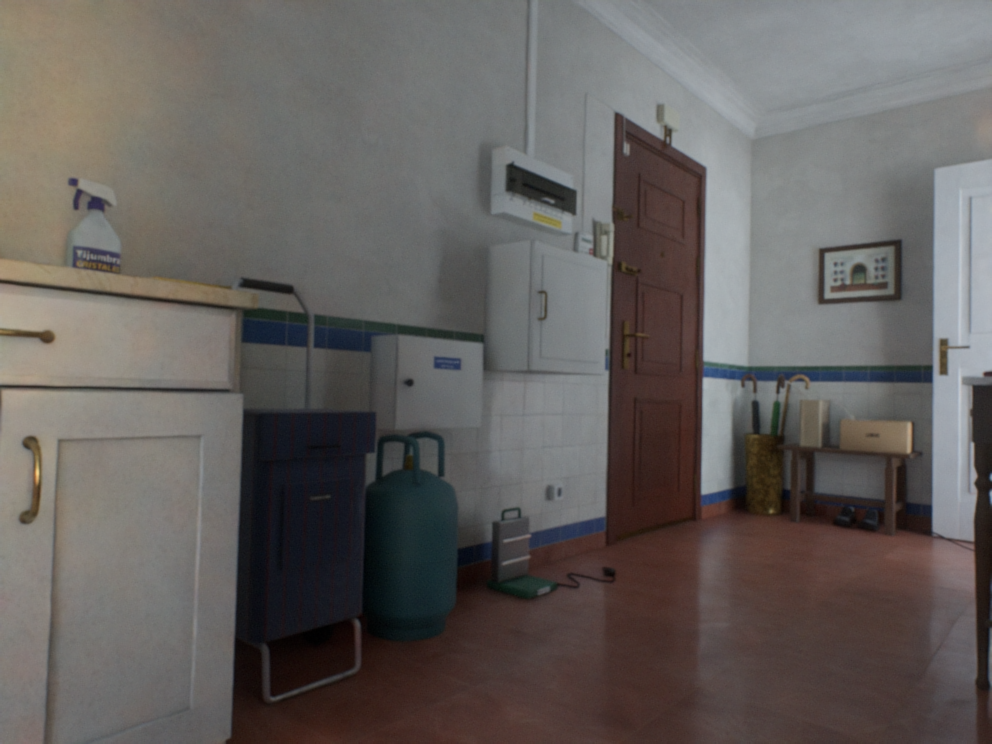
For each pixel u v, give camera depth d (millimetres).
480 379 2455
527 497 2876
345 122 2182
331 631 1923
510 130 2797
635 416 3540
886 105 4195
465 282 2597
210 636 1230
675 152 3858
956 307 3734
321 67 2115
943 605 2495
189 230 1807
